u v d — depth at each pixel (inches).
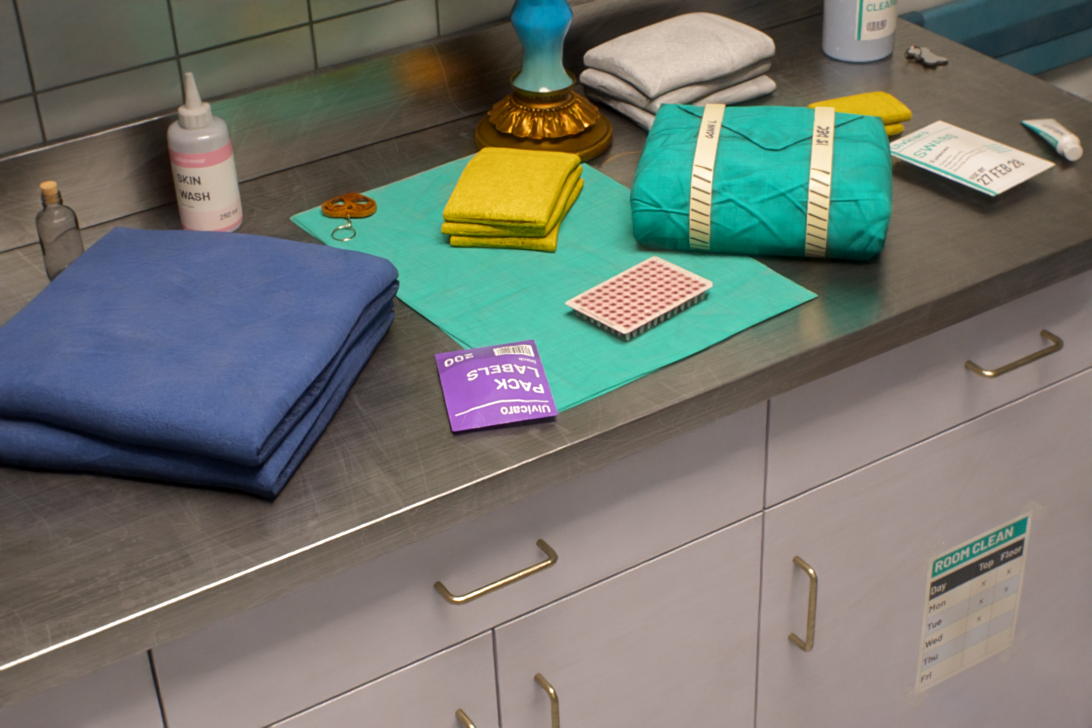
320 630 56.08
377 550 54.36
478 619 59.78
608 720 66.20
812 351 60.96
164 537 53.51
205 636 53.63
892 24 80.99
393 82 75.30
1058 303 69.11
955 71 80.17
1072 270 66.84
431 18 75.56
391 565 56.41
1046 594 78.93
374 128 75.87
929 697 77.70
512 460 56.12
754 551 66.14
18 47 66.45
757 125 67.64
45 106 68.11
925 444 68.76
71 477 56.36
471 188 68.02
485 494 55.73
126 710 53.32
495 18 77.33
